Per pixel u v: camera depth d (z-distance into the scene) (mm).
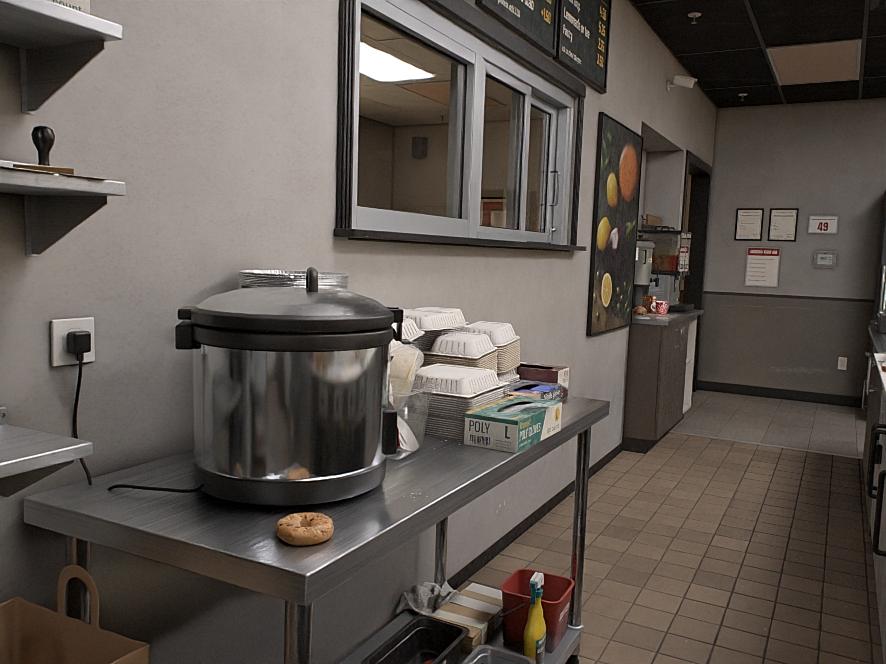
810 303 7205
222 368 1270
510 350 2279
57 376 1380
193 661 1740
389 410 1416
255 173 1790
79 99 1376
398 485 1450
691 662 2499
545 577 2428
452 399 1815
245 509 1291
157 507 1288
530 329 3464
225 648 1830
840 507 4151
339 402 1287
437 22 2529
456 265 2752
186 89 1590
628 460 4940
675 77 5424
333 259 2088
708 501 4162
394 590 2536
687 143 6324
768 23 4791
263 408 1253
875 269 6941
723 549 3479
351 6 2040
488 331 2252
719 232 7529
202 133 1637
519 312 3329
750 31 4965
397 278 2395
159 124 1536
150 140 1519
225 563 1110
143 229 1520
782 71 5922
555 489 3965
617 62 4345
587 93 3916
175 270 1600
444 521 2613
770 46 5286
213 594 1779
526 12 3078
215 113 1666
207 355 1291
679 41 5233
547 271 3602
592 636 2637
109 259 1456
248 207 1778
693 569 3242
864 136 6904
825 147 7052
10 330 1296
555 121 3751
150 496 1342
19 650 1329
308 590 1047
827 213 7083
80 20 1127
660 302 5499
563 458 4045
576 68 3639
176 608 1680
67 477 1415
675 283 6103
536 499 3716
